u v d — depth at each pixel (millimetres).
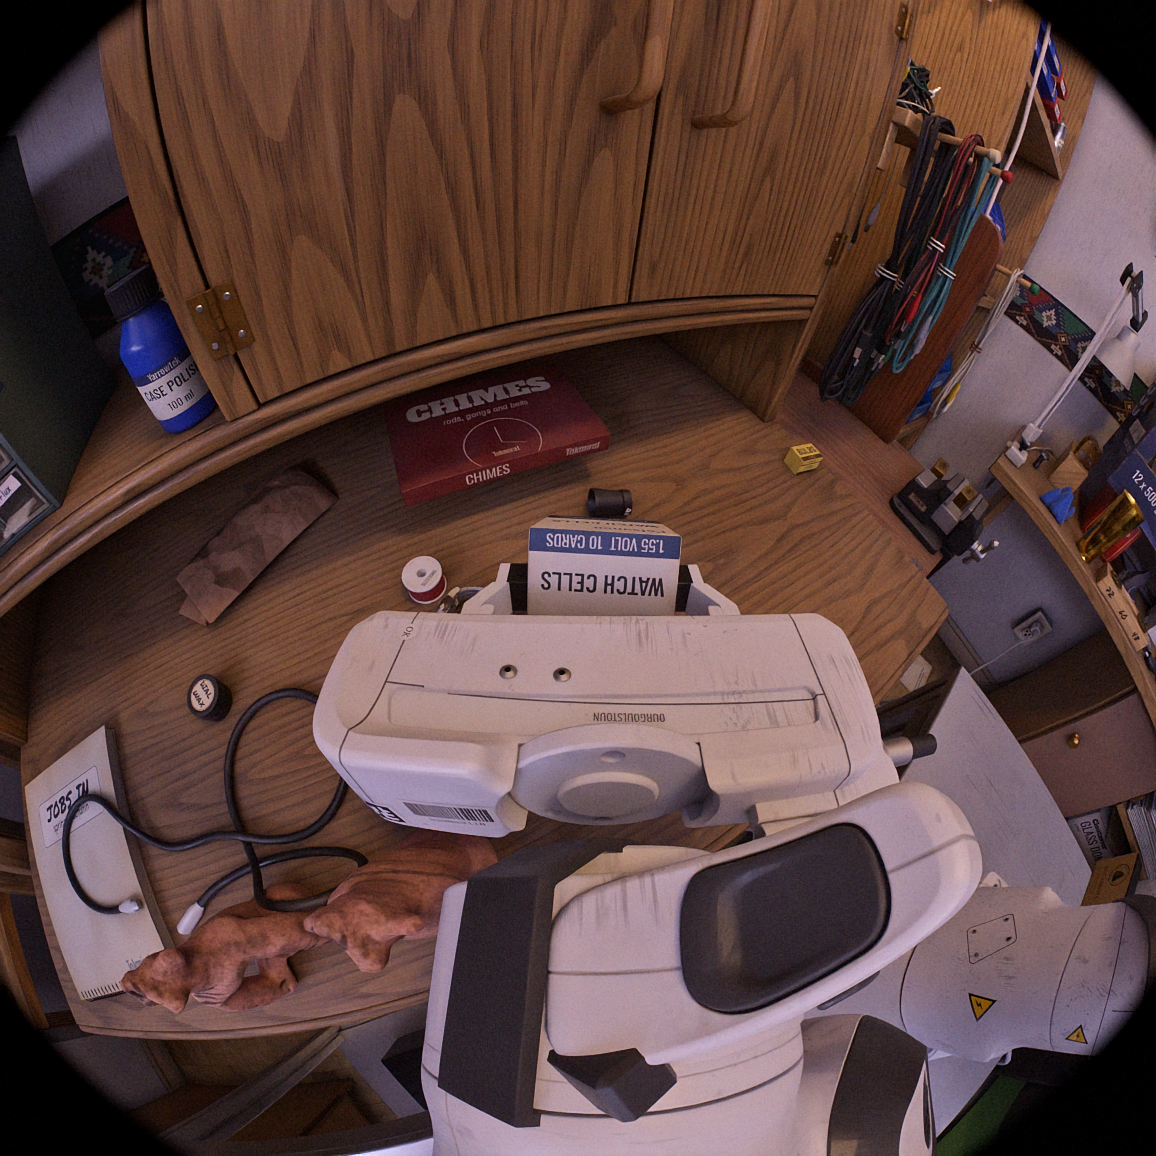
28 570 129
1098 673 466
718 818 115
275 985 140
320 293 166
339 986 167
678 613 349
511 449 351
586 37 106
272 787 241
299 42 59
